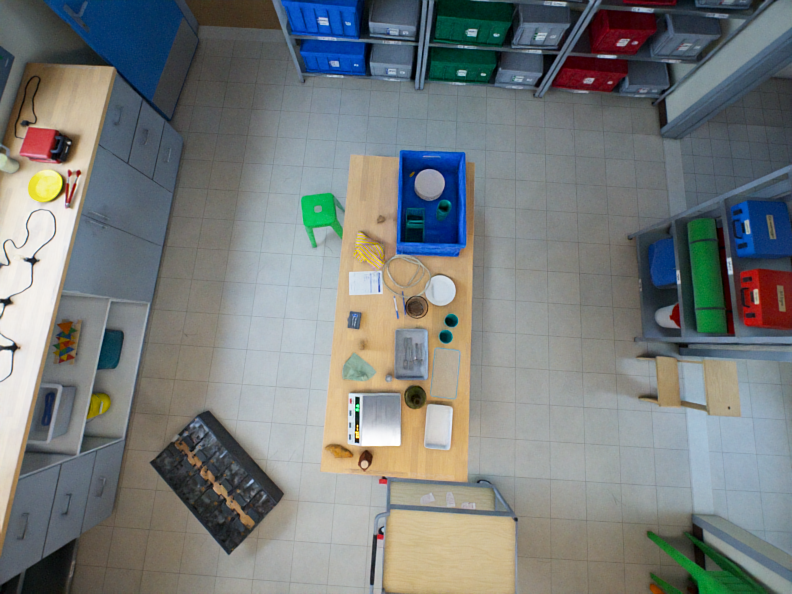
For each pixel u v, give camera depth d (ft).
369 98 10.519
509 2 7.689
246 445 8.695
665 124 10.179
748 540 7.323
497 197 9.952
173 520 8.370
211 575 8.158
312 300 9.377
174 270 9.508
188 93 10.521
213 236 9.692
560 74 9.714
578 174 10.099
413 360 6.209
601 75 9.592
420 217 6.663
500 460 8.664
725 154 10.250
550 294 9.443
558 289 9.470
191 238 9.678
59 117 7.077
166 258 9.569
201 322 9.252
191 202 9.874
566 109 10.491
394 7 8.615
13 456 5.884
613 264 9.608
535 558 8.264
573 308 9.376
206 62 10.725
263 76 10.642
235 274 9.497
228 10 11.086
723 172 10.142
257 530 8.342
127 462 8.603
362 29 8.969
